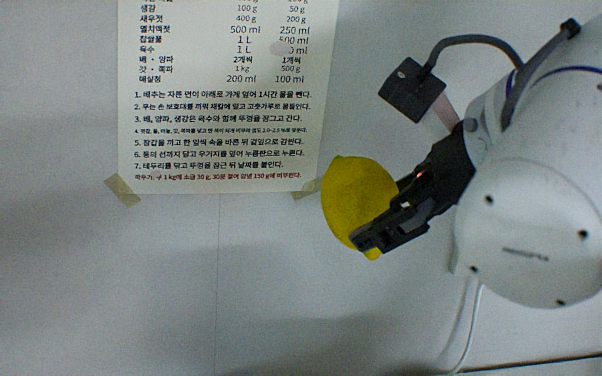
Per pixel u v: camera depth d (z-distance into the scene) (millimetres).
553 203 462
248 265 990
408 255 1023
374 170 813
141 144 876
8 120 836
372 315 1069
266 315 1039
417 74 721
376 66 873
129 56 819
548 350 1171
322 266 1010
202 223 946
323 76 868
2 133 842
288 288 1020
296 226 970
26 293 960
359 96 890
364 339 1091
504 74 904
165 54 825
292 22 829
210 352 1058
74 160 874
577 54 576
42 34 792
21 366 1022
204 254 971
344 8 831
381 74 879
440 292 1068
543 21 875
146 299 993
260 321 1043
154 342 1034
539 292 502
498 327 1124
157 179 902
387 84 709
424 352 1125
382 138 924
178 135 877
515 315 1117
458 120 727
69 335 1006
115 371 1051
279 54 846
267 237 972
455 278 1059
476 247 508
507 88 648
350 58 863
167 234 946
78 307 984
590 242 463
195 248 964
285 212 957
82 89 832
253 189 930
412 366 1137
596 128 503
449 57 881
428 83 719
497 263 507
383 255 1017
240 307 1024
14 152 857
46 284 957
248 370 1088
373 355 1111
